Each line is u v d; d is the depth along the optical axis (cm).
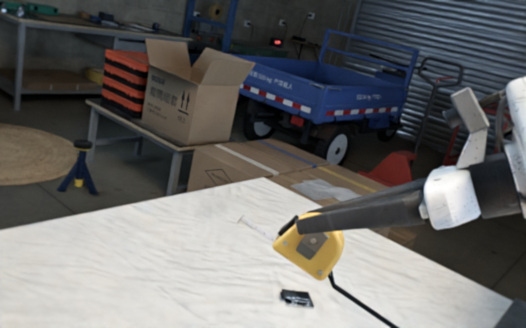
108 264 91.3
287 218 128.5
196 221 115.8
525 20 566.6
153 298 84.4
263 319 85.3
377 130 546.7
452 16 617.7
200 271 95.6
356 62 705.7
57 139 381.7
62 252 91.8
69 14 511.8
